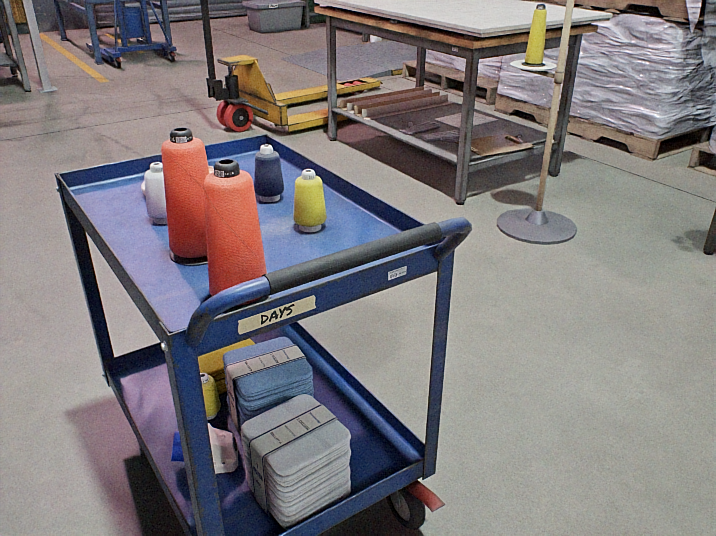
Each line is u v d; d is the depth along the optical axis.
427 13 2.844
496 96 4.326
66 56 5.963
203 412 0.931
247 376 1.362
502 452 1.616
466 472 1.558
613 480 1.537
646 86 3.440
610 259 2.512
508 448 1.628
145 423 1.467
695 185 3.193
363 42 6.633
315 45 6.479
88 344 2.013
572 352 1.982
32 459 1.591
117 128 4.003
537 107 4.058
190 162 1.015
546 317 2.153
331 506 1.260
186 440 0.936
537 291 2.300
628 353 1.979
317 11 3.444
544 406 1.766
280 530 1.215
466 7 3.024
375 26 3.055
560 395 1.806
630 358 1.956
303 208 1.173
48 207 2.938
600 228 2.758
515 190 3.130
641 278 2.383
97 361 1.937
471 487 1.517
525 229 2.689
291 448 1.181
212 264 0.935
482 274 2.406
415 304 2.222
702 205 2.976
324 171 1.396
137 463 1.581
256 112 3.970
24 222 2.797
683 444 1.641
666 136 3.483
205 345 0.887
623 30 3.456
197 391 0.909
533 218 2.717
